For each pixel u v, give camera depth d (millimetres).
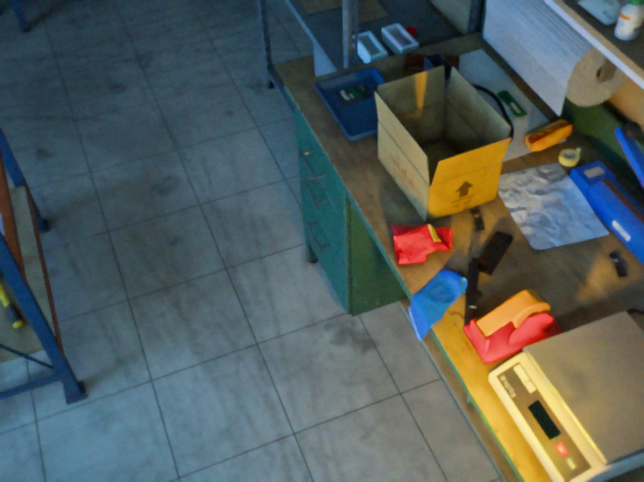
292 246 3226
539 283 1968
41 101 3932
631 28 1728
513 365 1740
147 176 3542
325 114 2449
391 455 2590
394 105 2189
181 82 4006
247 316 2993
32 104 3918
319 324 2955
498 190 2194
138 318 3006
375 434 2642
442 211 2109
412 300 1954
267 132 3721
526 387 1704
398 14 3045
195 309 3024
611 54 1804
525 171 2242
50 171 3584
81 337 2956
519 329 1784
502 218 2122
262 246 3232
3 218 2470
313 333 2928
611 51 1756
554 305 1921
